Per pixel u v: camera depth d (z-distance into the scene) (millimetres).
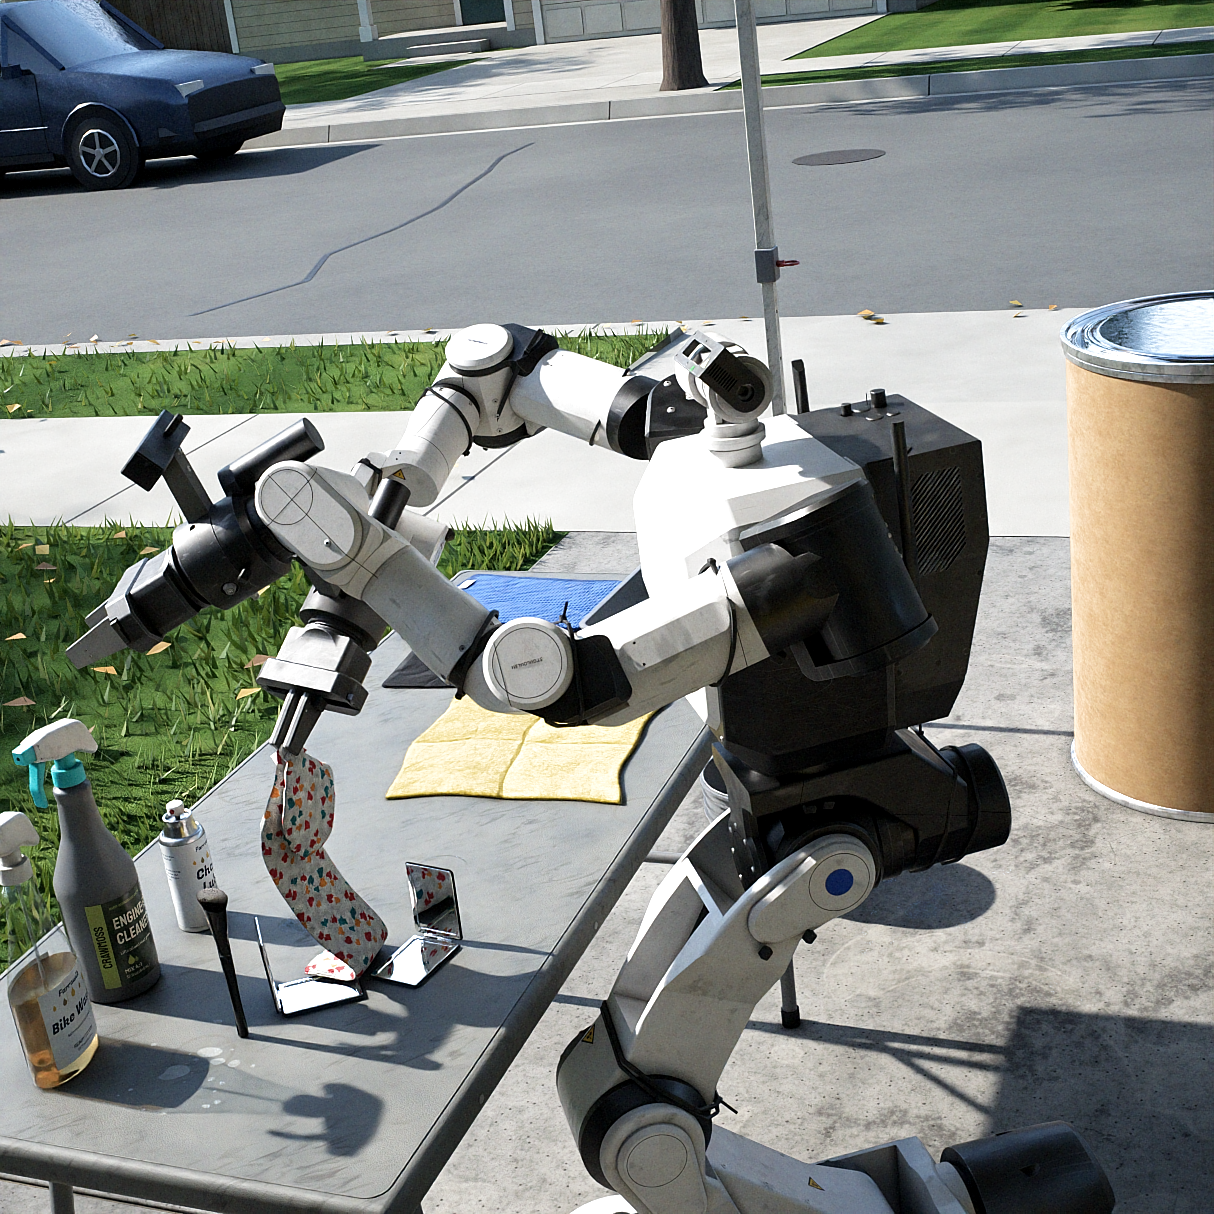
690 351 1673
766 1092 2799
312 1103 1671
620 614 1528
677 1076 1865
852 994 3019
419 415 1986
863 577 1480
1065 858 3345
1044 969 3019
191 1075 1735
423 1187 1574
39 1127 1683
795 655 1556
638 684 1501
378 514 1832
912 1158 2108
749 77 3523
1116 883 3243
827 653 1547
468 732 2394
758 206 3618
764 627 1491
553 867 2036
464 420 1990
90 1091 1729
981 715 3950
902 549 1671
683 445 1773
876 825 1819
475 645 1519
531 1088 2880
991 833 1855
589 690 1493
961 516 1676
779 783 1767
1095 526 3364
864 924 3217
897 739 1813
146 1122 1672
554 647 1490
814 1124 2712
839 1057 2861
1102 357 3203
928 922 3198
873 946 3148
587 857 2049
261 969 1904
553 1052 2965
